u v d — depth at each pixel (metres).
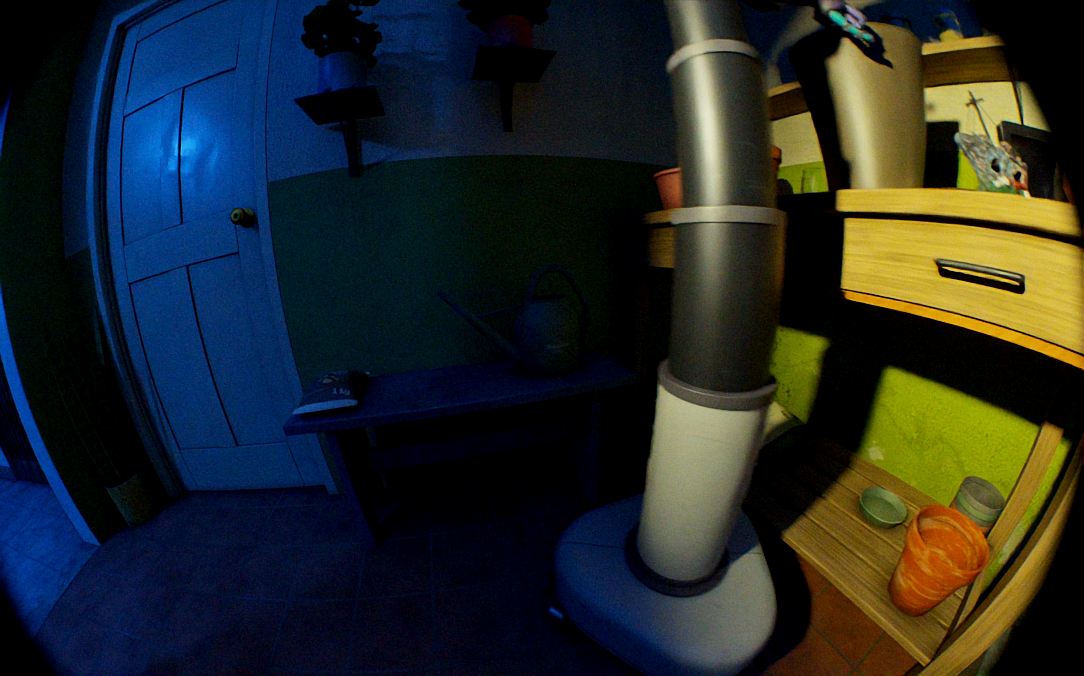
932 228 0.203
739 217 0.260
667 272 1.080
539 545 0.803
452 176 0.835
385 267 0.861
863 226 0.305
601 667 0.464
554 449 1.166
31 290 0.336
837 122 0.309
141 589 0.431
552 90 0.821
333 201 0.773
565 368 0.844
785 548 0.634
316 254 0.800
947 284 0.197
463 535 0.849
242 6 0.506
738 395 0.304
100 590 0.340
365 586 0.662
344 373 0.777
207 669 0.327
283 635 0.483
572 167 0.905
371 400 0.752
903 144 0.234
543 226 0.936
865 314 0.627
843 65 0.251
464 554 0.781
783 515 0.528
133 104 0.474
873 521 0.412
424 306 0.918
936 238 0.201
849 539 0.408
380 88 0.710
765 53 0.675
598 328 1.073
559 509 0.933
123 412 0.705
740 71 0.219
